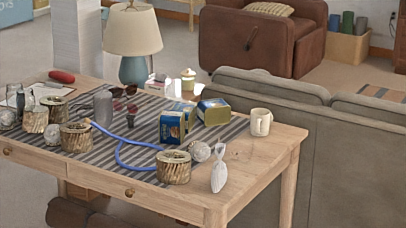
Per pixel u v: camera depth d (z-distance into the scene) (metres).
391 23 5.930
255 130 2.671
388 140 2.661
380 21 5.977
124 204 3.631
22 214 3.516
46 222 3.366
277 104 2.885
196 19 6.978
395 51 5.541
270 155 2.532
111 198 3.687
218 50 5.275
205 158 2.437
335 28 6.031
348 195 2.844
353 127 2.725
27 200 3.648
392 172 2.696
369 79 5.518
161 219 3.499
